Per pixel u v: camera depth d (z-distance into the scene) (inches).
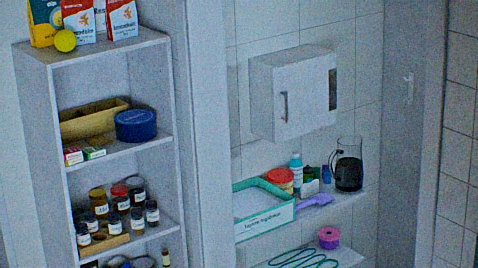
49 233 98.00
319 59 113.57
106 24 89.80
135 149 92.93
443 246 63.46
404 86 127.57
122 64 100.57
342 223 136.86
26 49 88.90
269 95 111.31
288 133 114.39
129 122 93.49
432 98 59.81
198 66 90.89
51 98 84.21
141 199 104.80
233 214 110.24
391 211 138.38
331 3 119.75
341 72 125.48
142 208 105.04
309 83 113.84
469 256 61.22
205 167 96.04
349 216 137.41
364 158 135.09
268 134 114.12
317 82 114.73
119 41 89.89
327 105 117.39
